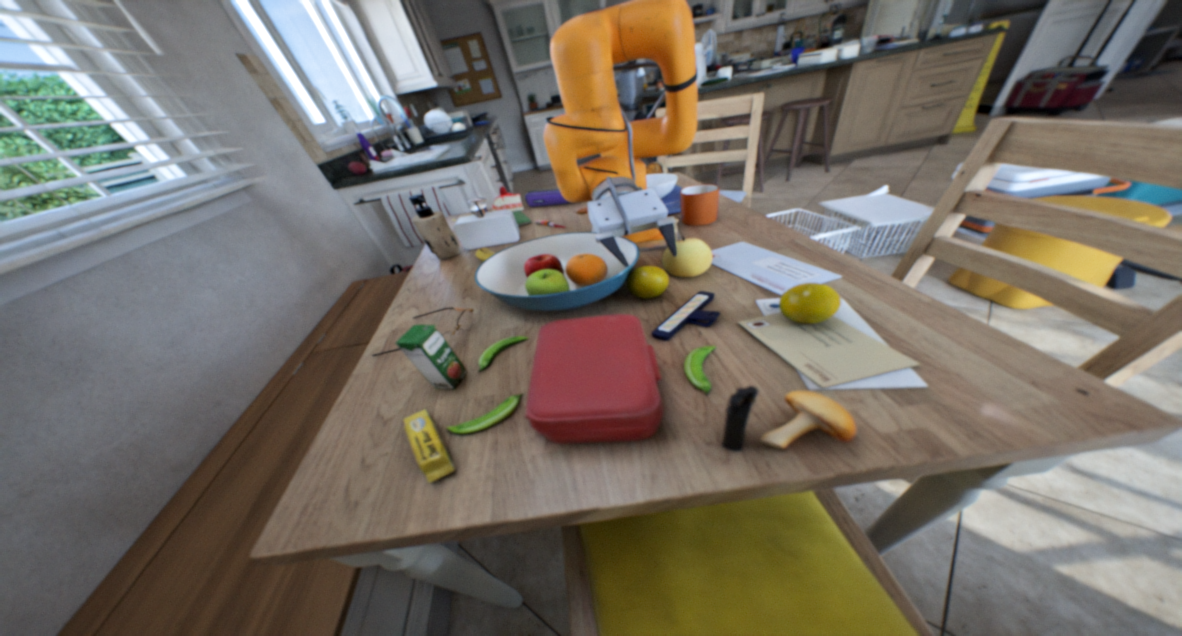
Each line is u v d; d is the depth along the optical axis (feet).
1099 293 1.773
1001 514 2.825
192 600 2.012
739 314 1.874
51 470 2.148
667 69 1.865
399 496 1.326
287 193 4.831
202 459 2.935
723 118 9.238
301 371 3.769
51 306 2.350
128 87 3.289
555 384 1.360
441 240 3.140
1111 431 1.091
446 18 14.093
